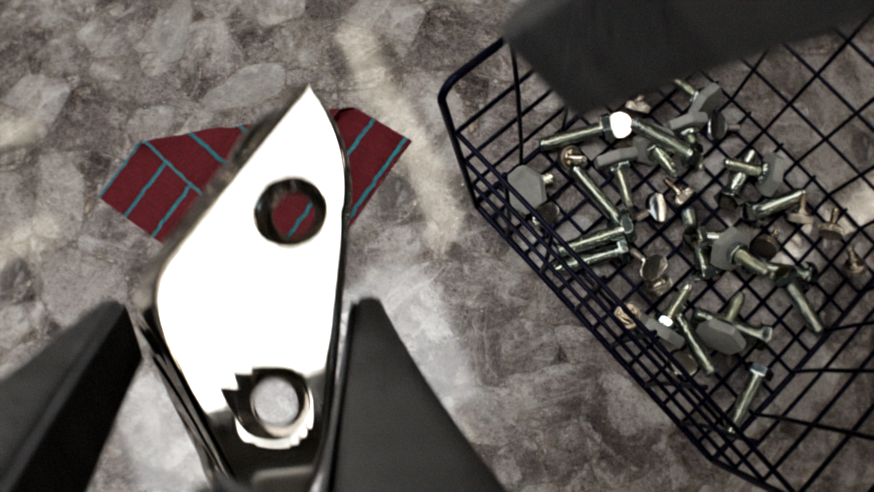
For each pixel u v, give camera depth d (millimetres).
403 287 513
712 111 545
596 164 519
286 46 575
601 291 503
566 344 497
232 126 555
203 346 95
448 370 494
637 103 529
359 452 79
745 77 513
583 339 498
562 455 475
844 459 465
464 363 496
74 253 528
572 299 507
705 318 482
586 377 490
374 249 522
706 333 470
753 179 530
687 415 432
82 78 574
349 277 516
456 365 495
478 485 74
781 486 462
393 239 524
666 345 495
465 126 394
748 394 464
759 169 505
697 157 495
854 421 473
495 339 500
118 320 107
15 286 521
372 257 520
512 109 552
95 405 98
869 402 476
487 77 561
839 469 463
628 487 467
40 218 537
